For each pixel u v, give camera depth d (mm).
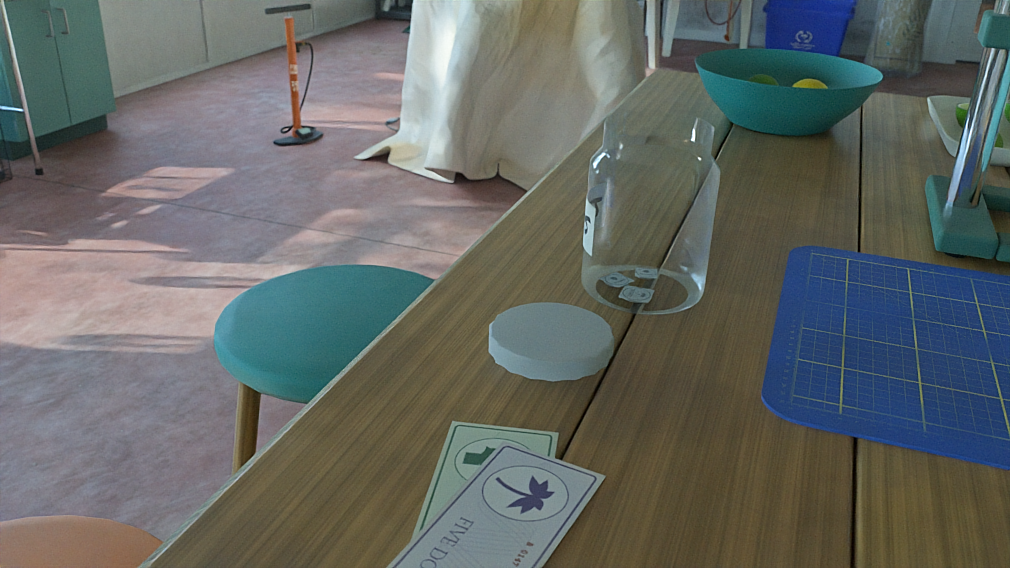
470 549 447
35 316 2542
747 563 446
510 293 711
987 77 796
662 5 6651
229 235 3109
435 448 524
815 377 604
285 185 3583
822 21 5994
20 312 2560
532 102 3768
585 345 609
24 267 2829
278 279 1306
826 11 5963
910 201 934
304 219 3263
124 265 2864
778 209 901
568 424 550
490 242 803
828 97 1071
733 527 469
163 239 3060
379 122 4448
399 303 1248
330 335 1161
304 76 5288
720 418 561
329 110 4622
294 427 538
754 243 819
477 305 690
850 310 696
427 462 511
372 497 482
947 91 5441
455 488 490
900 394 588
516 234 821
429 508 475
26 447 1995
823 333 661
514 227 836
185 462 1964
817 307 699
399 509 474
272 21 5957
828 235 842
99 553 794
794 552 454
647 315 684
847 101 1088
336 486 490
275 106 4661
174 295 2685
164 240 3053
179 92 4863
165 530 1768
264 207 3359
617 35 3527
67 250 2955
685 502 487
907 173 1019
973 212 836
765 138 1130
